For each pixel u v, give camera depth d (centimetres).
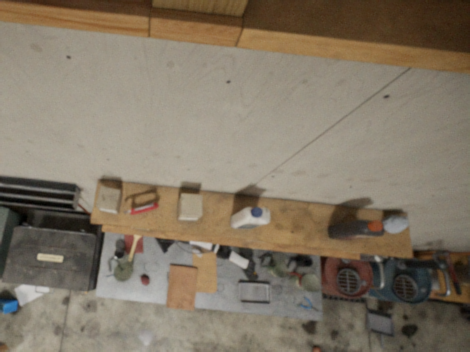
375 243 117.8
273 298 181.0
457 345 261.4
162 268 183.6
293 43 41.0
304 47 41.5
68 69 52.7
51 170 117.4
